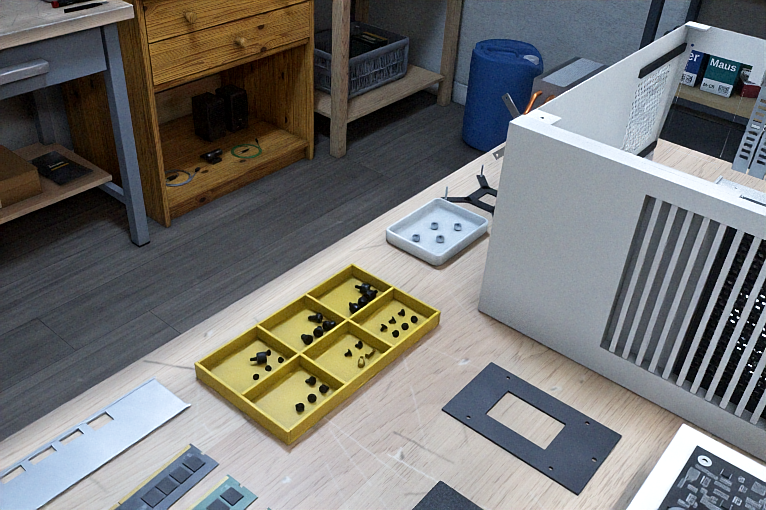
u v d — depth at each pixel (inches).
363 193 103.13
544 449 22.92
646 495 18.84
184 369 24.86
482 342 26.84
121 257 87.68
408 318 27.53
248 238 92.45
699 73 89.28
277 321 26.81
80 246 89.02
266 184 103.63
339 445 22.58
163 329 77.73
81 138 98.00
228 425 22.98
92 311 79.44
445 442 22.92
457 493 21.02
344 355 25.69
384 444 22.72
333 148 110.86
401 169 109.49
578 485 21.76
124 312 79.60
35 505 20.17
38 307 79.47
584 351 25.71
